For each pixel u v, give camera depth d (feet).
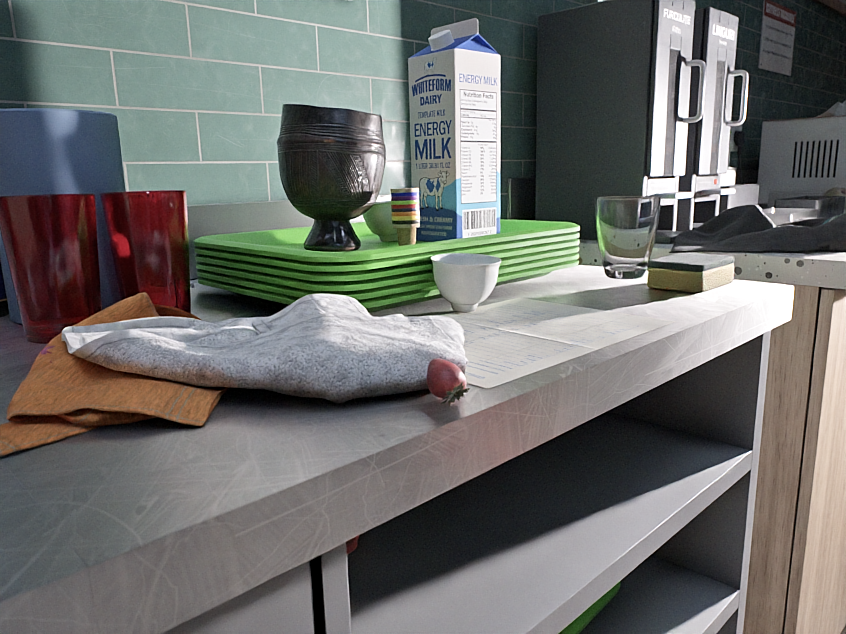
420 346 1.347
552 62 4.147
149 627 0.832
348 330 1.405
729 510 2.691
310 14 3.155
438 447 1.172
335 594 1.136
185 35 2.756
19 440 1.113
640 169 3.845
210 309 2.255
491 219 2.750
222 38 2.869
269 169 3.117
